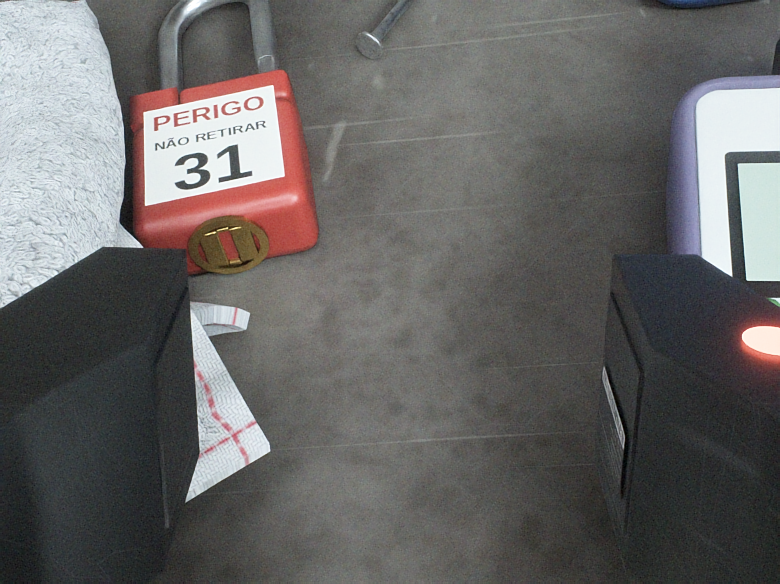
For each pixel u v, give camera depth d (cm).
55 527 9.8
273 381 23.5
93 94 24.8
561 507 20.9
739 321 10.6
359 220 25.8
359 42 28.7
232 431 20.5
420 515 21.2
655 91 26.9
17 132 23.2
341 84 28.6
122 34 31.0
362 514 21.4
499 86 27.8
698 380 9.7
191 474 12.5
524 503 21.0
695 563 10.3
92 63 25.8
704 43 27.6
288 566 21.0
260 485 22.0
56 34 26.3
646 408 10.4
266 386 23.4
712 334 10.3
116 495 10.4
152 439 10.6
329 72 29.0
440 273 24.5
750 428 9.4
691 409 9.9
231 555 21.3
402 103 27.9
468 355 23.2
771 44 27.2
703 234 19.8
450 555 20.6
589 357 22.7
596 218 24.8
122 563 10.7
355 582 20.6
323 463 22.1
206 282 25.3
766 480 9.3
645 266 11.7
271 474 22.2
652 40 27.9
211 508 21.9
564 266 24.2
